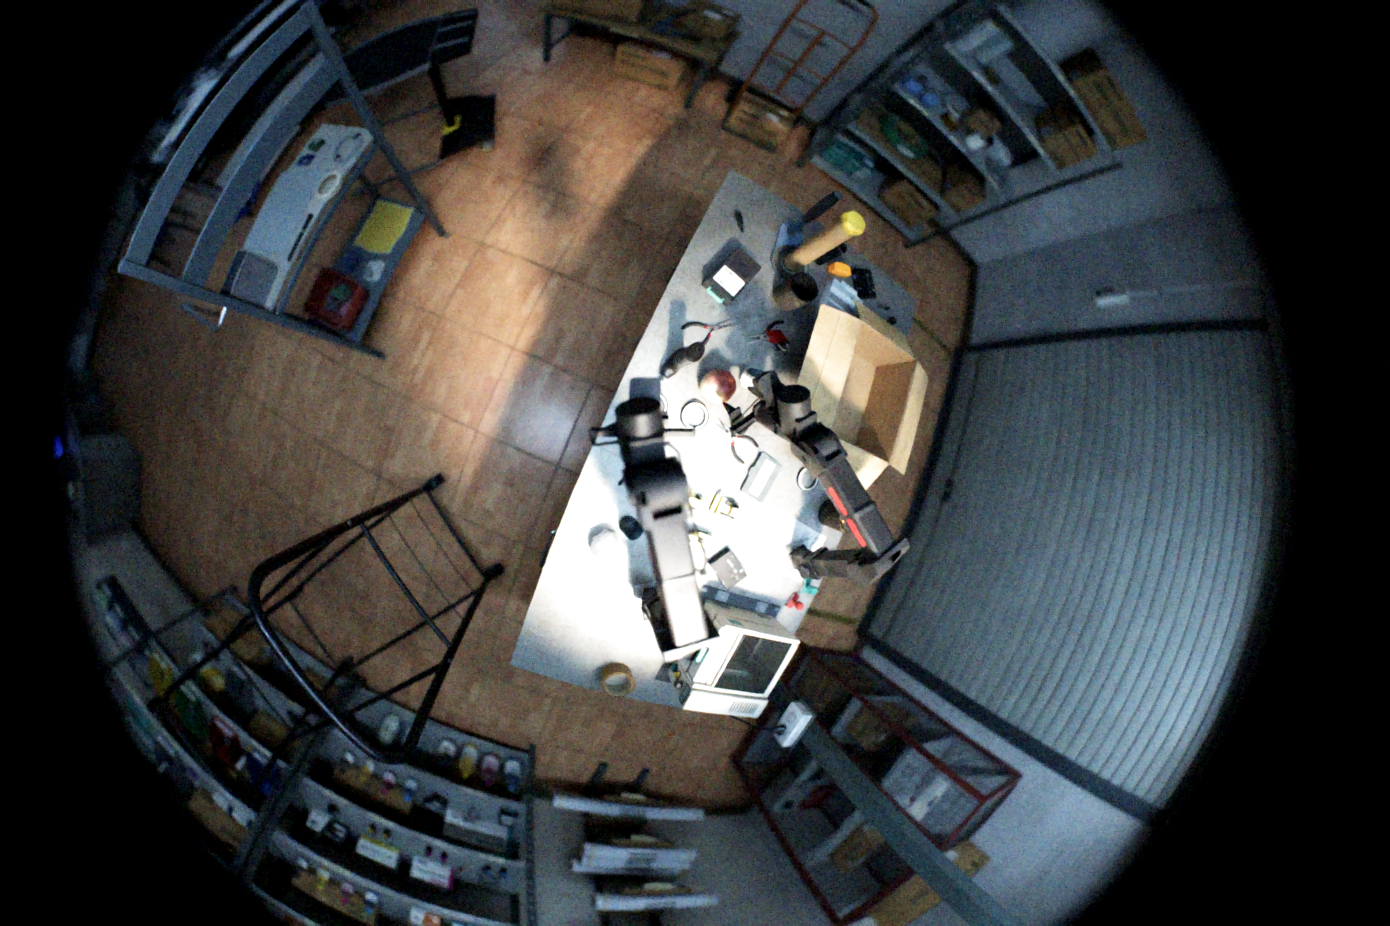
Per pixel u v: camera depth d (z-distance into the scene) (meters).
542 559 0.954
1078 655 0.841
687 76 1.678
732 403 0.971
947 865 0.283
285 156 1.042
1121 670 0.598
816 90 1.374
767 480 0.992
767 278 0.974
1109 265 1.073
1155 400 0.782
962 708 1.287
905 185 1.668
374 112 1.211
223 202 0.281
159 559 0.836
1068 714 0.734
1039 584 1.203
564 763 1.781
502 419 1.621
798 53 1.311
